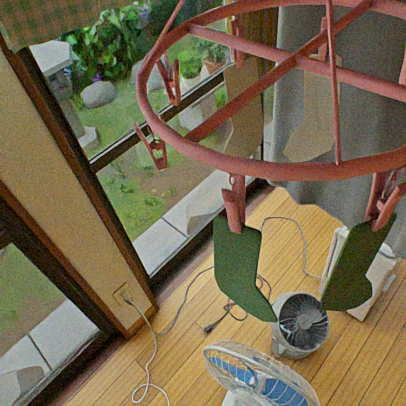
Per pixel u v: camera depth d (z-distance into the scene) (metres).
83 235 1.075
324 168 0.233
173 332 1.568
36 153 0.835
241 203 0.291
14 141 0.782
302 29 0.599
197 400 1.378
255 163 0.243
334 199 0.838
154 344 1.544
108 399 1.422
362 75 0.300
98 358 1.535
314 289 1.616
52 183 0.906
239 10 0.444
